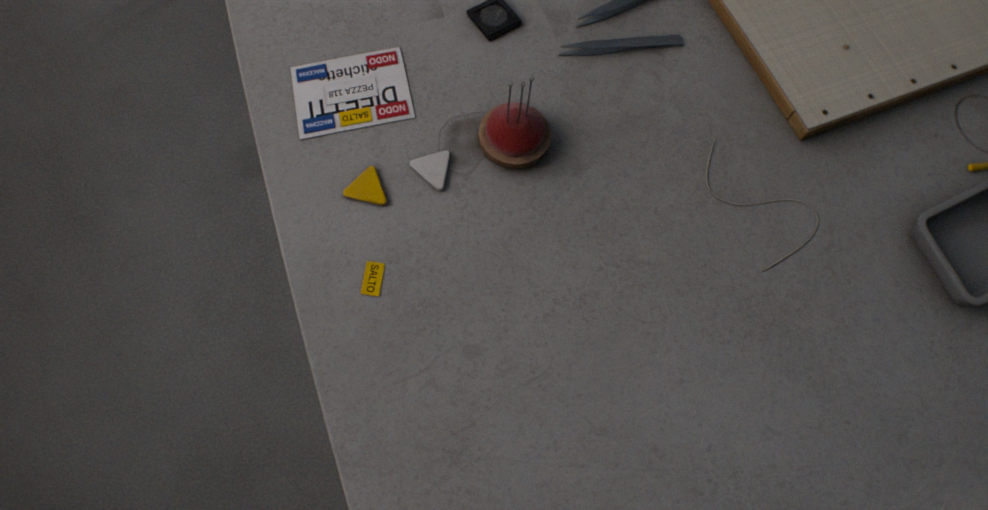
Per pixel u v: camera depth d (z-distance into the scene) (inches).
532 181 25.64
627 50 27.86
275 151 26.09
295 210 25.18
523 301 23.94
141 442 54.94
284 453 54.82
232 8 28.72
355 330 23.53
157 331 58.48
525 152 25.10
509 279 24.23
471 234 24.85
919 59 27.13
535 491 21.60
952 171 26.00
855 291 24.08
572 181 25.65
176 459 54.49
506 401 22.66
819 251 24.66
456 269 24.36
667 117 26.73
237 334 58.46
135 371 57.15
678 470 21.81
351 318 23.69
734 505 21.38
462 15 28.52
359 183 25.36
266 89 27.14
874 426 22.26
